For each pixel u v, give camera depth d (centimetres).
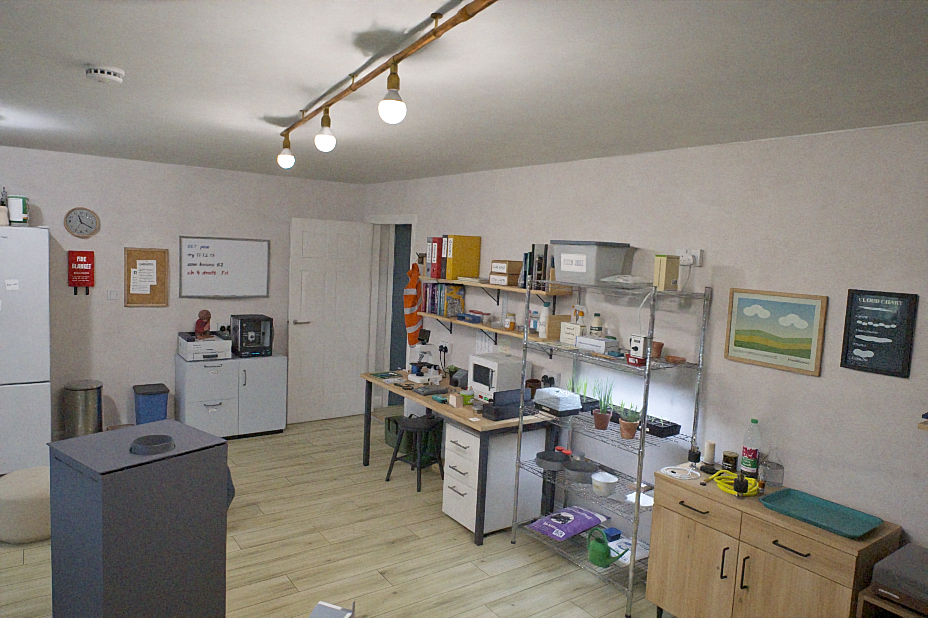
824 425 274.2
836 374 269.9
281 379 558.8
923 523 243.9
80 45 198.1
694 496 280.7
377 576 333.0
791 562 245.8
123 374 526.8
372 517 404.4
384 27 168.4
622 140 317.4
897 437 251.0
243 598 306.1
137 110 301.4
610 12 149.9
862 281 261.0
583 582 337.3
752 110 239.9
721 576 266.2
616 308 370.2
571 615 306.0
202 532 251.7
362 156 426.1
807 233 279.2
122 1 158.2
